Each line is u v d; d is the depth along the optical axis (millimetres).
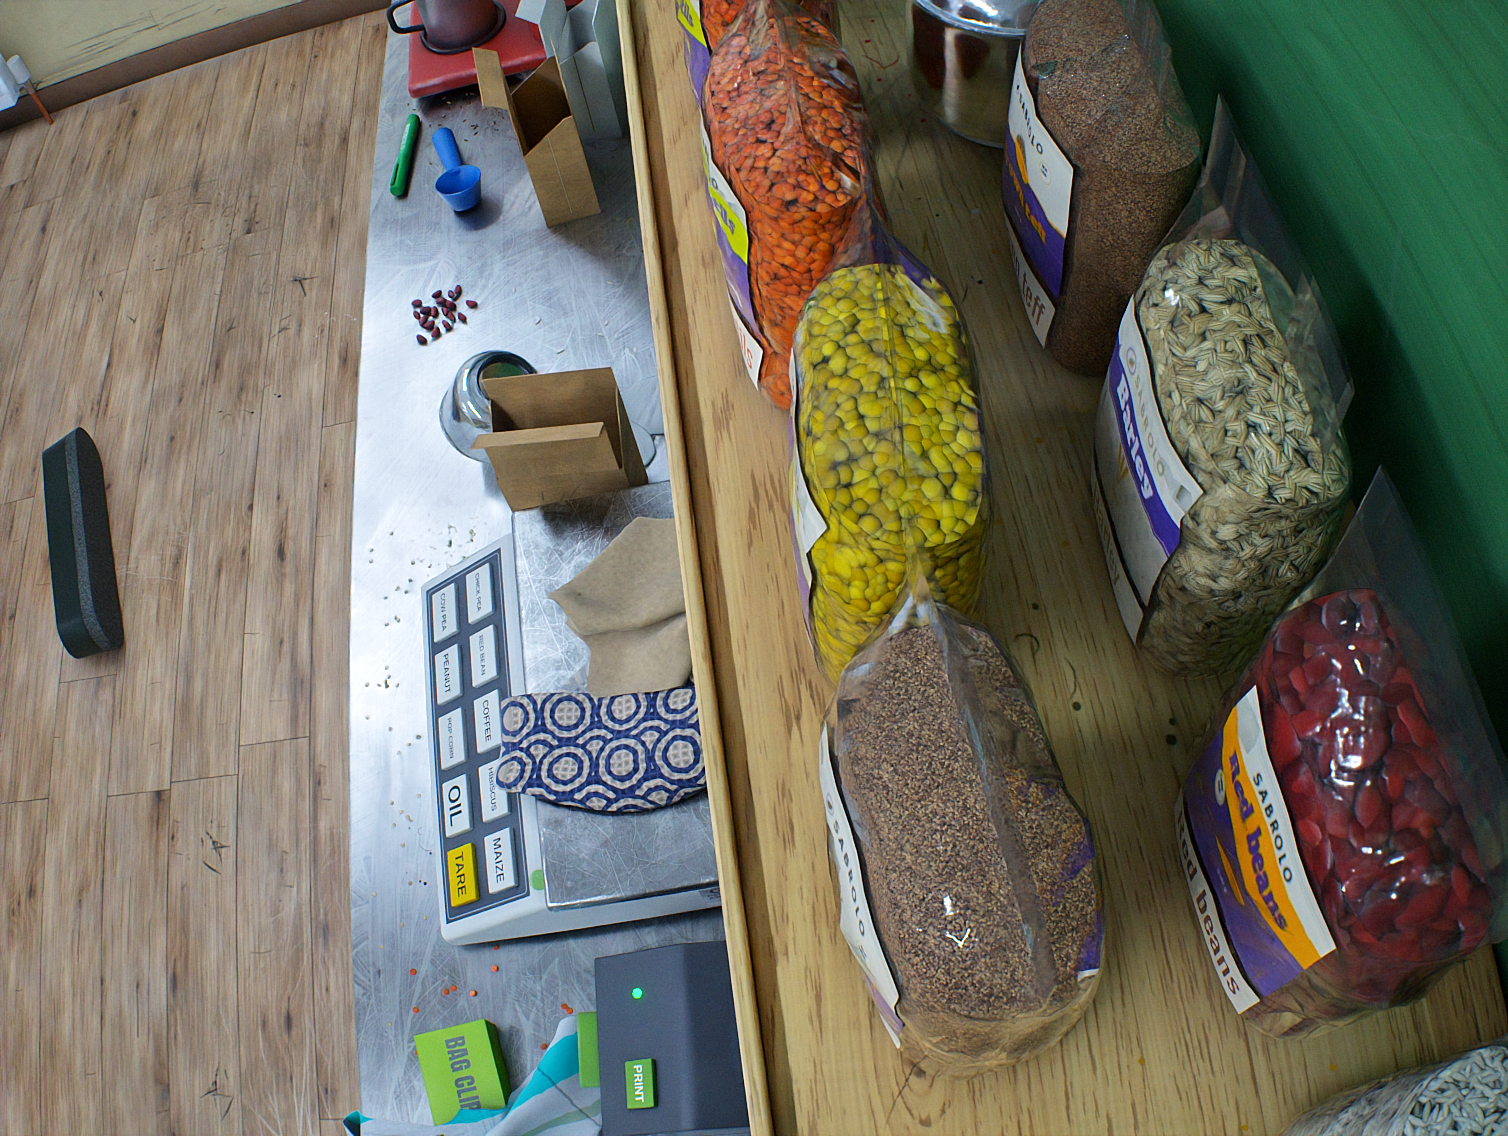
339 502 2336
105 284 2746
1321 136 400
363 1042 982
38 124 3147
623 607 991
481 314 1337
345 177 2780
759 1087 357
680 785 920
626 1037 853
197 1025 1880
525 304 1335
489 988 994
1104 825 389
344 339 2533
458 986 997
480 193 1411
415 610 1173
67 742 2167
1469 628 358
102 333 2666
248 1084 1824
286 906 1967
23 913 2009
